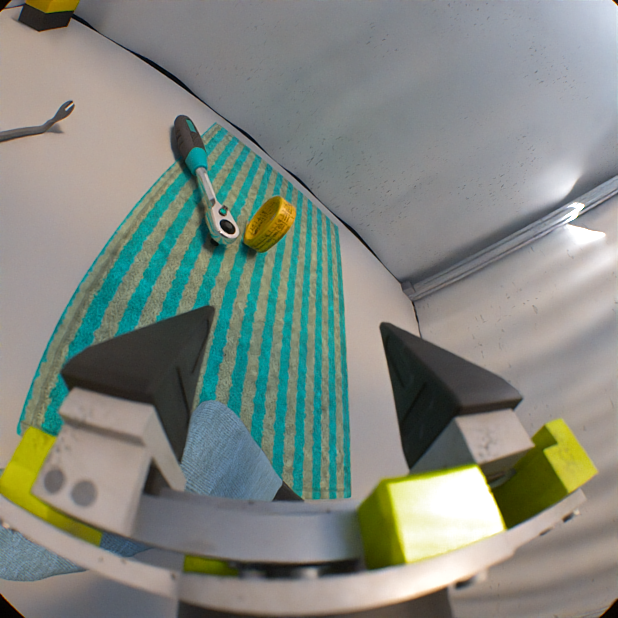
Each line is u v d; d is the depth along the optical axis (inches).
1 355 3.29
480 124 14.29
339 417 11.21
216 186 11.41
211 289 9.00
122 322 6.11
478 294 23.54
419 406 2.95
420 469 2.59
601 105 9.41
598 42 5.35
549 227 19.01
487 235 22.57
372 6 9.12
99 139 7.18
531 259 20.46
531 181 16.94
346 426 11.29
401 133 15.81
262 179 14.87
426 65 11.77
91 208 6.42
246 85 13.30
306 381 10.67
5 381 3.19
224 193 11.66
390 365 3.87
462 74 11.80
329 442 10.06
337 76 13.05
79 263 5.70
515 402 2.33
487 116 13.64
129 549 3.41
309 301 13.23
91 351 2.08
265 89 13.77
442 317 25.28
